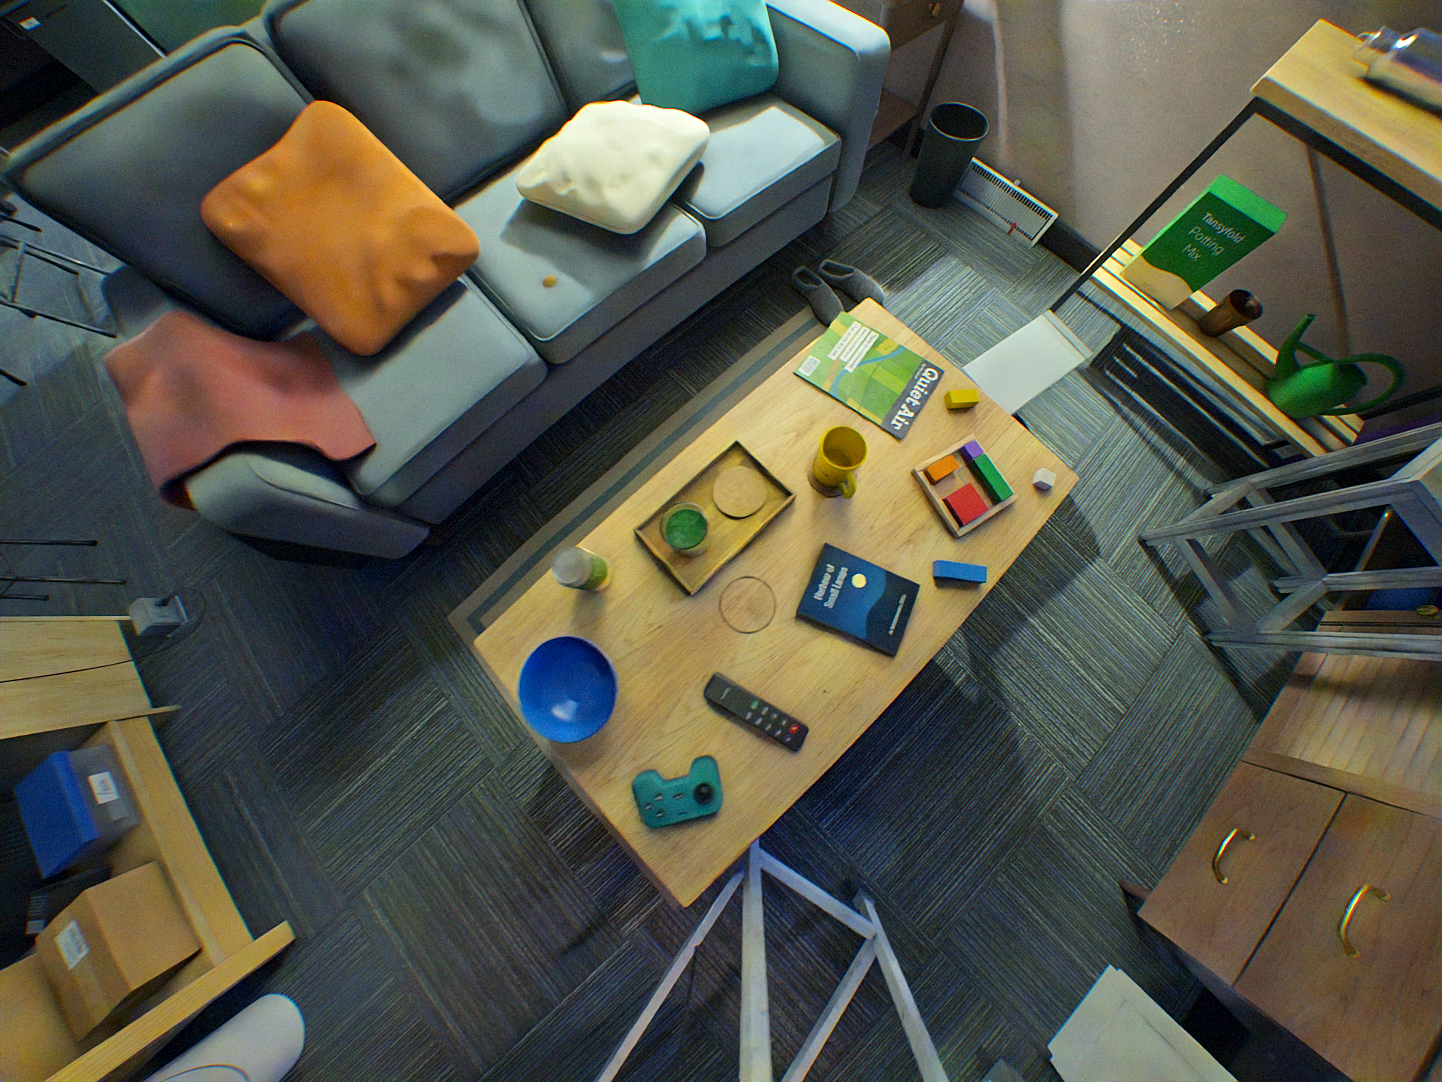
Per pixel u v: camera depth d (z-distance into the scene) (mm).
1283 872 682
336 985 916
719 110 1037
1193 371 1293
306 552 987
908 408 759
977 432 751
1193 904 753
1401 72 578
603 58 937
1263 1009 576
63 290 1520
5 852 783
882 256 1418
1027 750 1030
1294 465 945
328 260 727
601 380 1135
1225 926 689
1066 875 953
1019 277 1392
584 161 826
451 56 762
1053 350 942
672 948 937
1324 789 721
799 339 1332
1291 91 609
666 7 829
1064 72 1048
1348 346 980
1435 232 757
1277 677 1050
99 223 600
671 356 1328
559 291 884
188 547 1212
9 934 723
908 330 806
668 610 686
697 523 658
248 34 597
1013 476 729
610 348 1062
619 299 917
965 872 964
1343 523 1153
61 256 1363
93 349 1431
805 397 773
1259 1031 680
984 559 695
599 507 1210
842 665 660
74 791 813
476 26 757
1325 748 769
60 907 758
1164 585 1122
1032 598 1125
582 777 626
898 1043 874
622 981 920
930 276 1394
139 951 733
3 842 790
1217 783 990
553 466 1248
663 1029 892
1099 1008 823
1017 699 1062
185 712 1085
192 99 590
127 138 567
